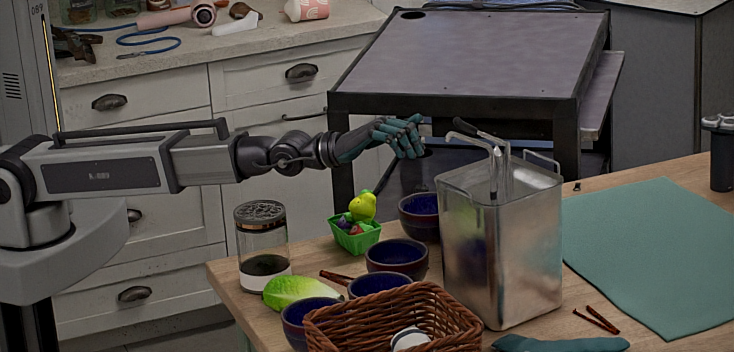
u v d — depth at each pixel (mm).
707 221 3254
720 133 3362
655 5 4740
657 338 2827
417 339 2738
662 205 3342
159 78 4547
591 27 4000
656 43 4772
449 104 3600
